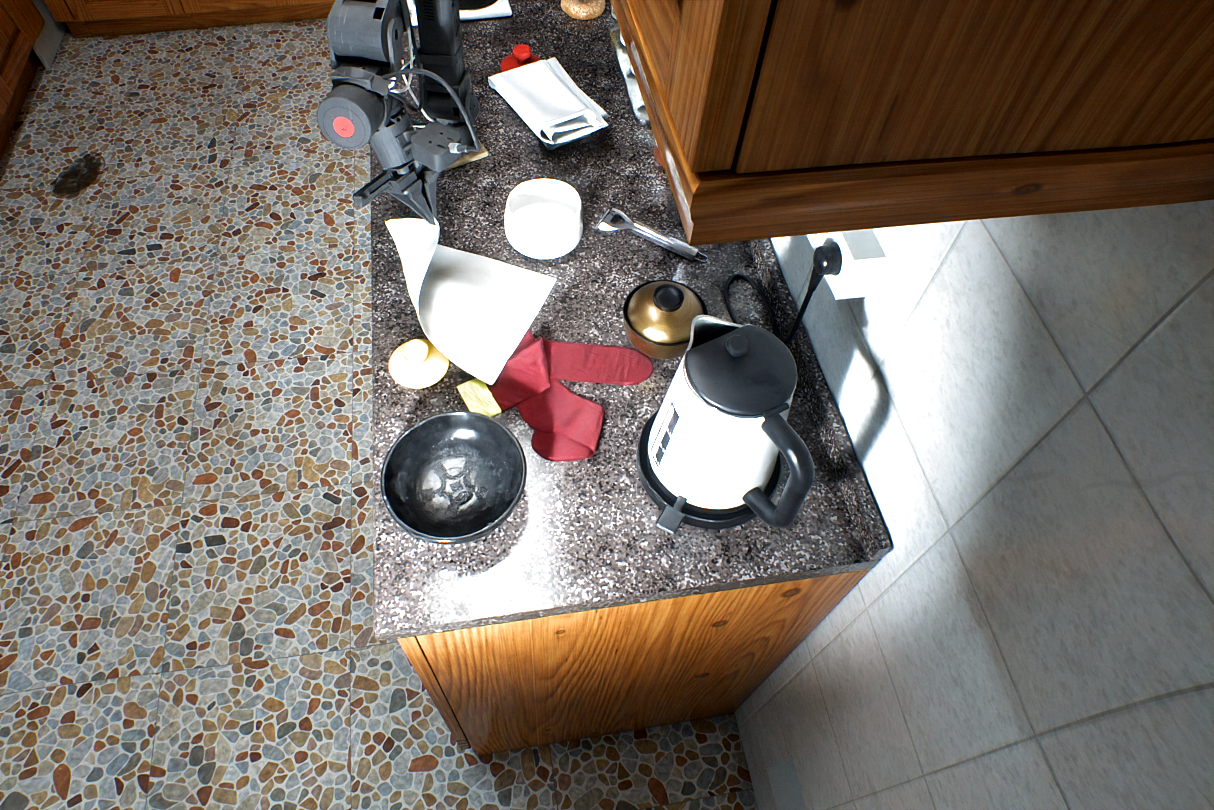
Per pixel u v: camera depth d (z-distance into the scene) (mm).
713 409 788
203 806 1525
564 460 983
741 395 784
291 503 1906
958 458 751
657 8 402
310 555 1833
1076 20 331
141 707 1625
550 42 1499
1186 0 333
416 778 1573
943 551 794
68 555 1807
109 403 2047
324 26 3058
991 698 731
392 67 873
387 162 946
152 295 2259
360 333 2208
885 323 862
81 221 2419
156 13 2888
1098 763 599
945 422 767
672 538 930
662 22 395
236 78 2853
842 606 1058
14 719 1603
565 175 1287
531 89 1338
